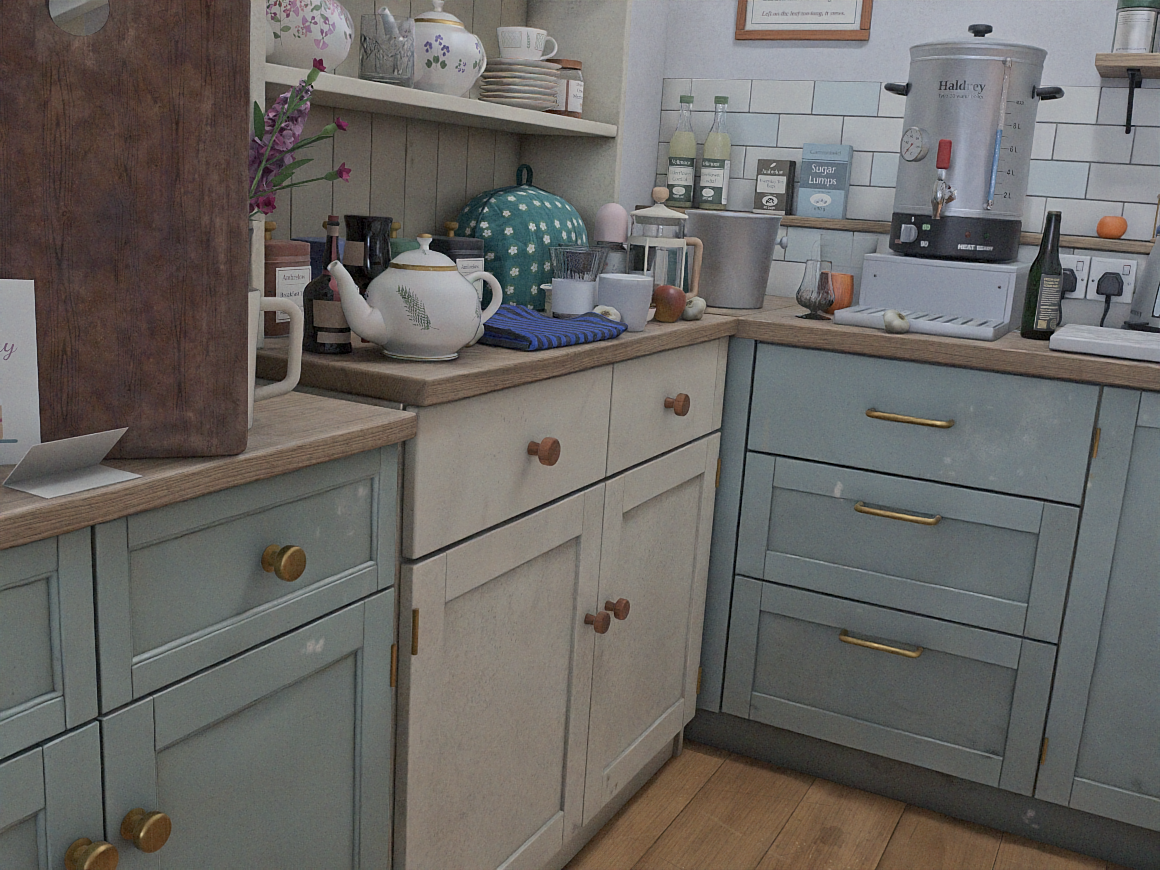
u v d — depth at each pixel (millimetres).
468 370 1299
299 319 1075
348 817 1236
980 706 2016
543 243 1932
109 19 847
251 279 1326
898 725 2094
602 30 2086
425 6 1870
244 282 926
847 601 2093
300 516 1087
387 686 1252
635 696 1975
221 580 1004
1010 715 1987
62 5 1176
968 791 2090
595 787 1857
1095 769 1940
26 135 844
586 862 1896
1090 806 1947
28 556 814
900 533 2033
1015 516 1927
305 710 1140
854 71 2552
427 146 1936
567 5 2110
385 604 1224
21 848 854
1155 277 2069
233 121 894
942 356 1918
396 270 1334
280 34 1369
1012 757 1996
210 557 988
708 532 2158
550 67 1890
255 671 1053
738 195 2718
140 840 917
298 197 1674
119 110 863
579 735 1766
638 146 2702
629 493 1793
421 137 1917
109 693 900
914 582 2028
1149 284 2079
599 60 2099
